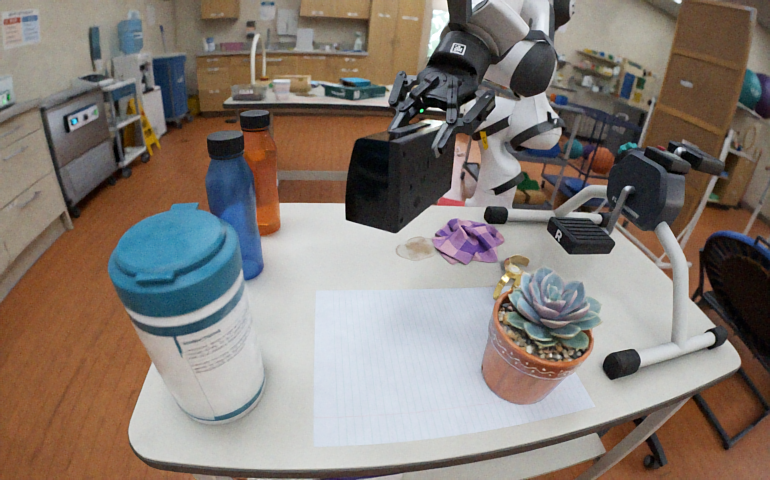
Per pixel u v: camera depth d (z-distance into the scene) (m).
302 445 0.301
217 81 3.982
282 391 0.351
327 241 0.608
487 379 0.375
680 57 1.588
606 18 4.443
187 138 3.443
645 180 0.450
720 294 1.349
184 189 2.365
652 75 4.927
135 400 0.979
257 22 4.111
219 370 0.265
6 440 0.668
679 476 0.824
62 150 1.653
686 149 0.442
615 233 0.750
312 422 0.324
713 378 0.374
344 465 0.289
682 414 1.051
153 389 0.323
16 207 1.258
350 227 0.655
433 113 1.723
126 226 1.881
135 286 0.199
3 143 1.105
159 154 2.989
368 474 0.297
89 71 2.327
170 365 0.244
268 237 0.602
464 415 0.344
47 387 0.908
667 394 0.359
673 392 0.361
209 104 4.132
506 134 0.795
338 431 0.319
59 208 1.643
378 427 0.327
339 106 1.647
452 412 0.347
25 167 1.304
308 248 0.585
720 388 1.137
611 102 4.825
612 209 2.608
